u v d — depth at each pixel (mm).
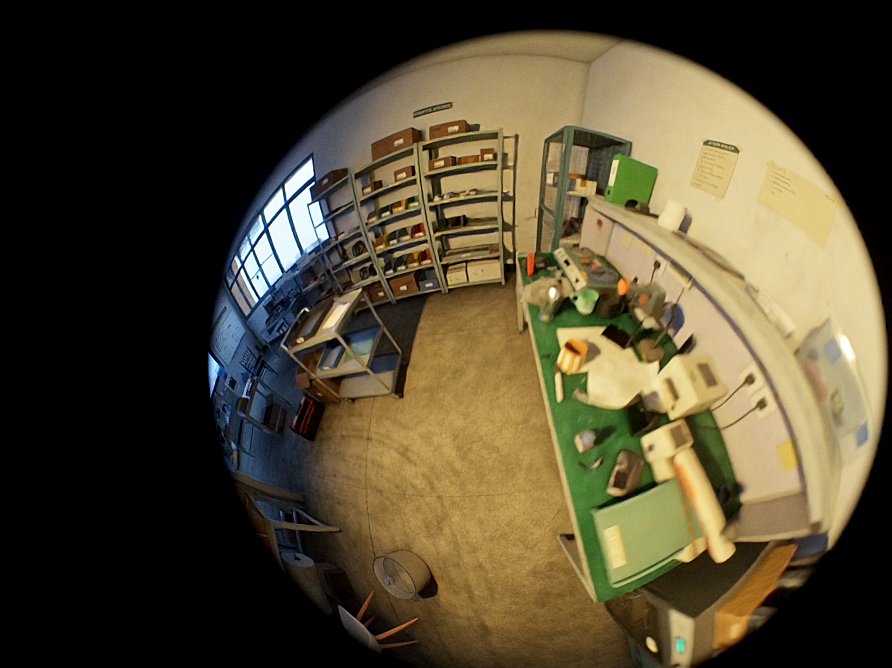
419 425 1230
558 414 580
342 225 1051
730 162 204
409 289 1958
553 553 827
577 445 523
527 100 610
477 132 735
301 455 697
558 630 394
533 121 876
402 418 1234
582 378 662
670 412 581
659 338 696
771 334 234
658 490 374
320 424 977
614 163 574
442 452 1147
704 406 541
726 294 345
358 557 429
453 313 1949
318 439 888
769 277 313
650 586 266
